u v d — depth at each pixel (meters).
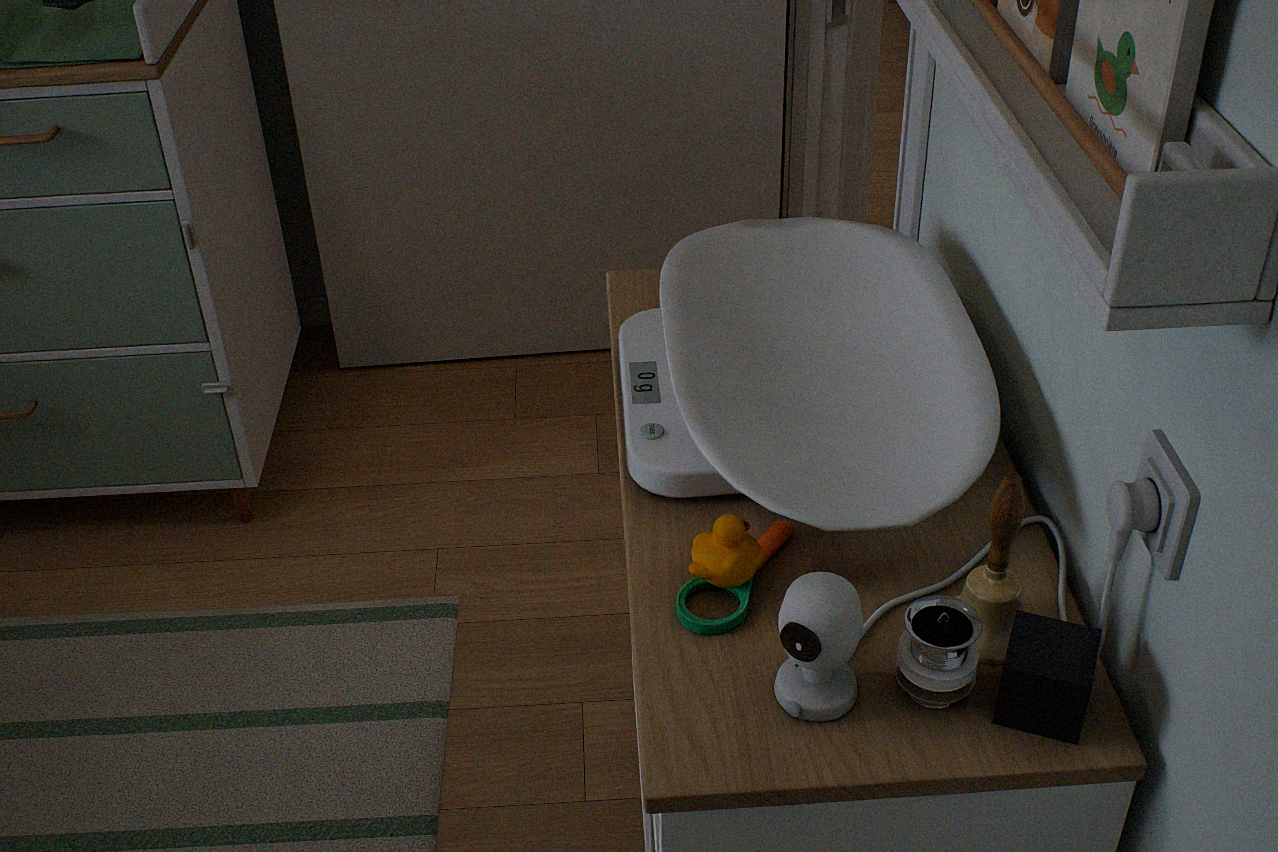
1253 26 0.821
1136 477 1.024
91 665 2.199
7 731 2.088
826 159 2.747
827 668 1.025
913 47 1.629
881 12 2.753
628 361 1.400
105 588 2.359
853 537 1.229
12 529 2.496
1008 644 1.029
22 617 2.301
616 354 1.485
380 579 2.360
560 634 2.240
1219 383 0.898
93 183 2.044
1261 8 0.810
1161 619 1.014
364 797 1.971
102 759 2.039
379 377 2.871
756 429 1.250
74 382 2.251
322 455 2.655
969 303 1.494
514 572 2.366
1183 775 0.986
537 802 1.964
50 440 2.317
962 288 1.519
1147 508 0.972
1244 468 0.868
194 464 2.363
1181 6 0.841
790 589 1.022
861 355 1.359
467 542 2.433
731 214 2.755
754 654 1.115
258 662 2.198
